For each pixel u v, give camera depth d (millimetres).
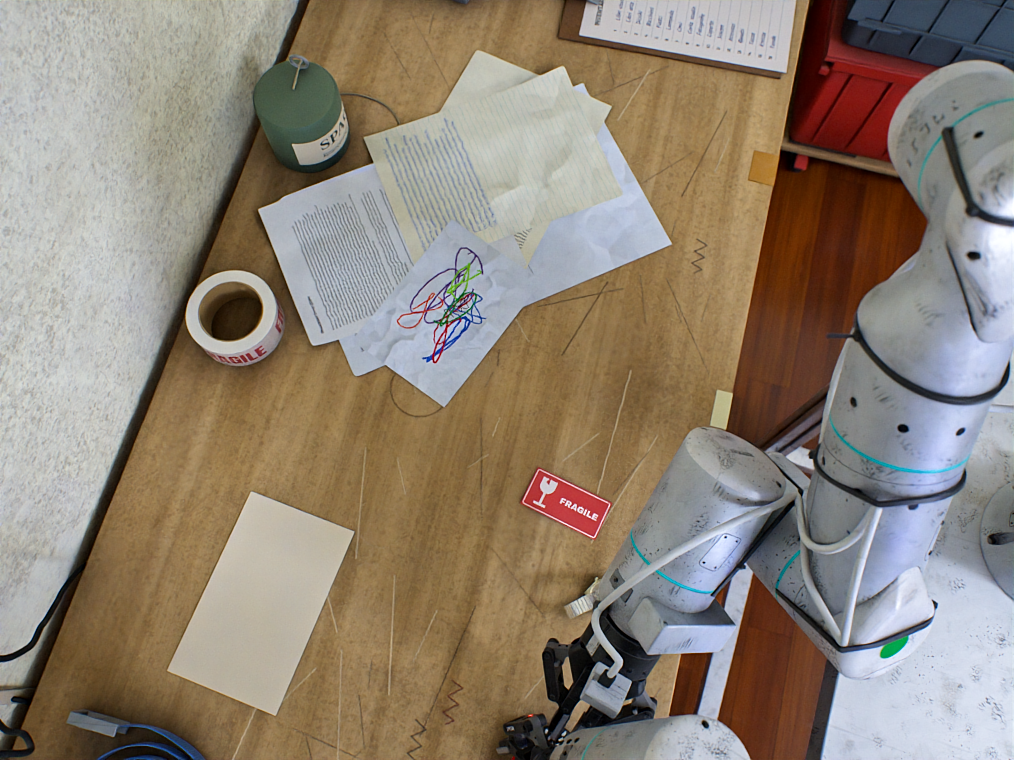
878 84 1736
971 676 1005
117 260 999
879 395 631
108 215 959
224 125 1177
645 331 1154
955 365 593
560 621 1046
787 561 796
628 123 1245
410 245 1181
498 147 1227
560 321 1157
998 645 1015
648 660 859
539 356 1142
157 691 1018
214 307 1145
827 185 2077
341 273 1168
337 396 1124
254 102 1131
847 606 705
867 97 1778
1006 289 546
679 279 1176
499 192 1206
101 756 973
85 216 917
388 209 1197
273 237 1182
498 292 1165
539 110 1244
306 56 1271
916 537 690
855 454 668
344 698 1018
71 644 1032
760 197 1213
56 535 1018
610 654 792
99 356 1013
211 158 1164
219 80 1132
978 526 1055
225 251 1180
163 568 1059
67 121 849
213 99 1129
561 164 1221
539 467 1098
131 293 1048
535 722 909
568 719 926
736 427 1903
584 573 1063
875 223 2049
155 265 1088
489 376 1134
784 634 1778
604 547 1072
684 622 803
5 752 744
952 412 616
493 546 1071
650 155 1230
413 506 1084
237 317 1153
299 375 1131
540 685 1025
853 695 997
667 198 1211
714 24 1291
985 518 1051
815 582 754
